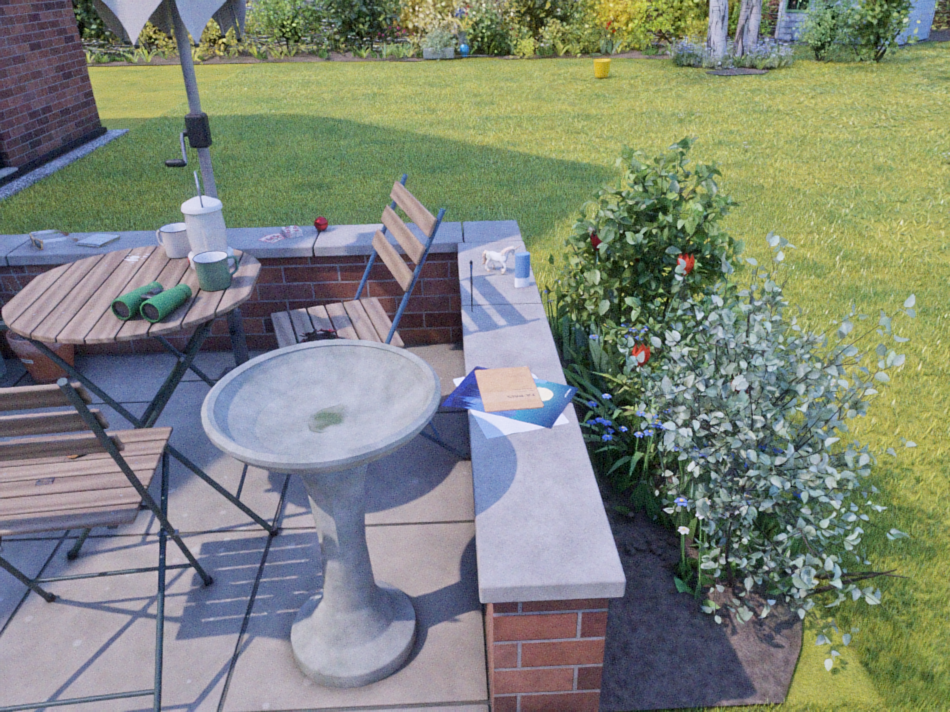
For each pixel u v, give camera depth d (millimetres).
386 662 1681
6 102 6043
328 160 6532
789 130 7359
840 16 11752
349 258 2982
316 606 1755
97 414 1294
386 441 1321
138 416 2699
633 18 13826
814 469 1650
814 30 11817
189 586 1953
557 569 1349
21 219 5132
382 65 12692
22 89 6279
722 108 8576
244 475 2165
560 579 1327
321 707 1630
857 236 4573
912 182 5622
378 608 1723
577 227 2578
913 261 4172
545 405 1847
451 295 3078
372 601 1713
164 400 1854
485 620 1838
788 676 1779
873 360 3183
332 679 1660
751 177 5848
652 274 2602
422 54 13381
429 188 5676
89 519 1493
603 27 13404
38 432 1315
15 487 1591
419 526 2148
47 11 6721
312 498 1558
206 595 1924
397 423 1471
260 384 1581
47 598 1895
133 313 1743
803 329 3452
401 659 1717
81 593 1937
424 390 1522
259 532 2135
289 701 1643
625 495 2267
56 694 1668
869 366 3129
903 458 2524
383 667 1676
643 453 2250
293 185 5837
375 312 2362
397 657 1700
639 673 1753
